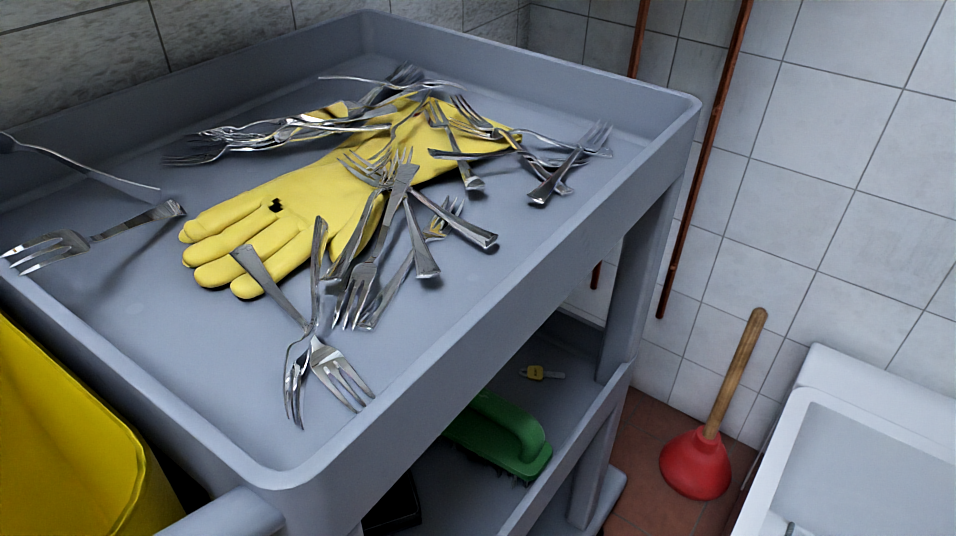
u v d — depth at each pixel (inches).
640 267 24.03
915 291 35.50
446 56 25.88
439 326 15.07
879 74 31.11
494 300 12.74
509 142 20.72
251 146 20.43
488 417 23.92
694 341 46.99
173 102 21.64
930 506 35.89
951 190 31.85
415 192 17.96
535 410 27.80
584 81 22.65
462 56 25.38
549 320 30.61
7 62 18.42
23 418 19.11
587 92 22.81
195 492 24.43
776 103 34.72
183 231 17.57
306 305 15.56
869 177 33.84
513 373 29.45
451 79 26.30
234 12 23.73
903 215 33.81
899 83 30.81
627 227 18.49
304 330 14.04
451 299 15.83
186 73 21.61
